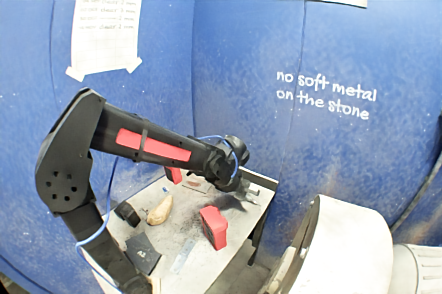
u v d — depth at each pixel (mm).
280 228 697
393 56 283
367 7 268
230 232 424
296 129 497
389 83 313
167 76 527
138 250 291
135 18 333
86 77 271
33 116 144
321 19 345
